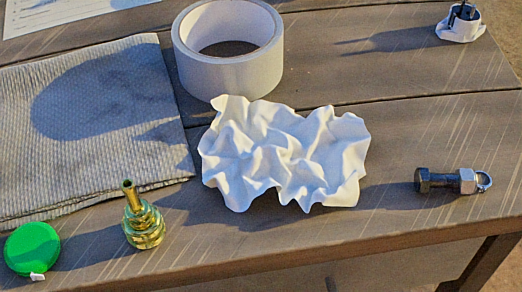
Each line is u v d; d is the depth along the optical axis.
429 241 0.477
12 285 0.460
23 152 0.511
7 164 0.505
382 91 0.520
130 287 0.471
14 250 0.459
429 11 0.568
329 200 0.449
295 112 0.515
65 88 0.541
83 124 0.519
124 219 0.448
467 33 0.532
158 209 0.453
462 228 0.463
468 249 0.540
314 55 0.545
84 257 0.466
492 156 0.481
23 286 0.459
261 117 0.504
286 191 0.475
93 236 0.473
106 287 0.464
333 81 0.528
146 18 0.587
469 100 0.510
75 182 0.489
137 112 0.520
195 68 0.488
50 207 0.481
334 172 0.477
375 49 0.545
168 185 0.489
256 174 0.478
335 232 0.459
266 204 0.474
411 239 0.468
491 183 0.466
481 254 0.586
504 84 0.518
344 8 0.575
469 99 0.511
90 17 0.597
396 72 0.530
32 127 0.524
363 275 0.559
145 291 0.482
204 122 0.517
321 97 0.520
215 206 0.477
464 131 0.495
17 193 0.490
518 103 0.507
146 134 0.508
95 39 0.579
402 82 0.524
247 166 0.476
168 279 0.468
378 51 0.543
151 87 0.532
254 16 0.521
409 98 0.519
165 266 0.457
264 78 0.503
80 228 0.478
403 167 0.481
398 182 0.475
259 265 0.470
